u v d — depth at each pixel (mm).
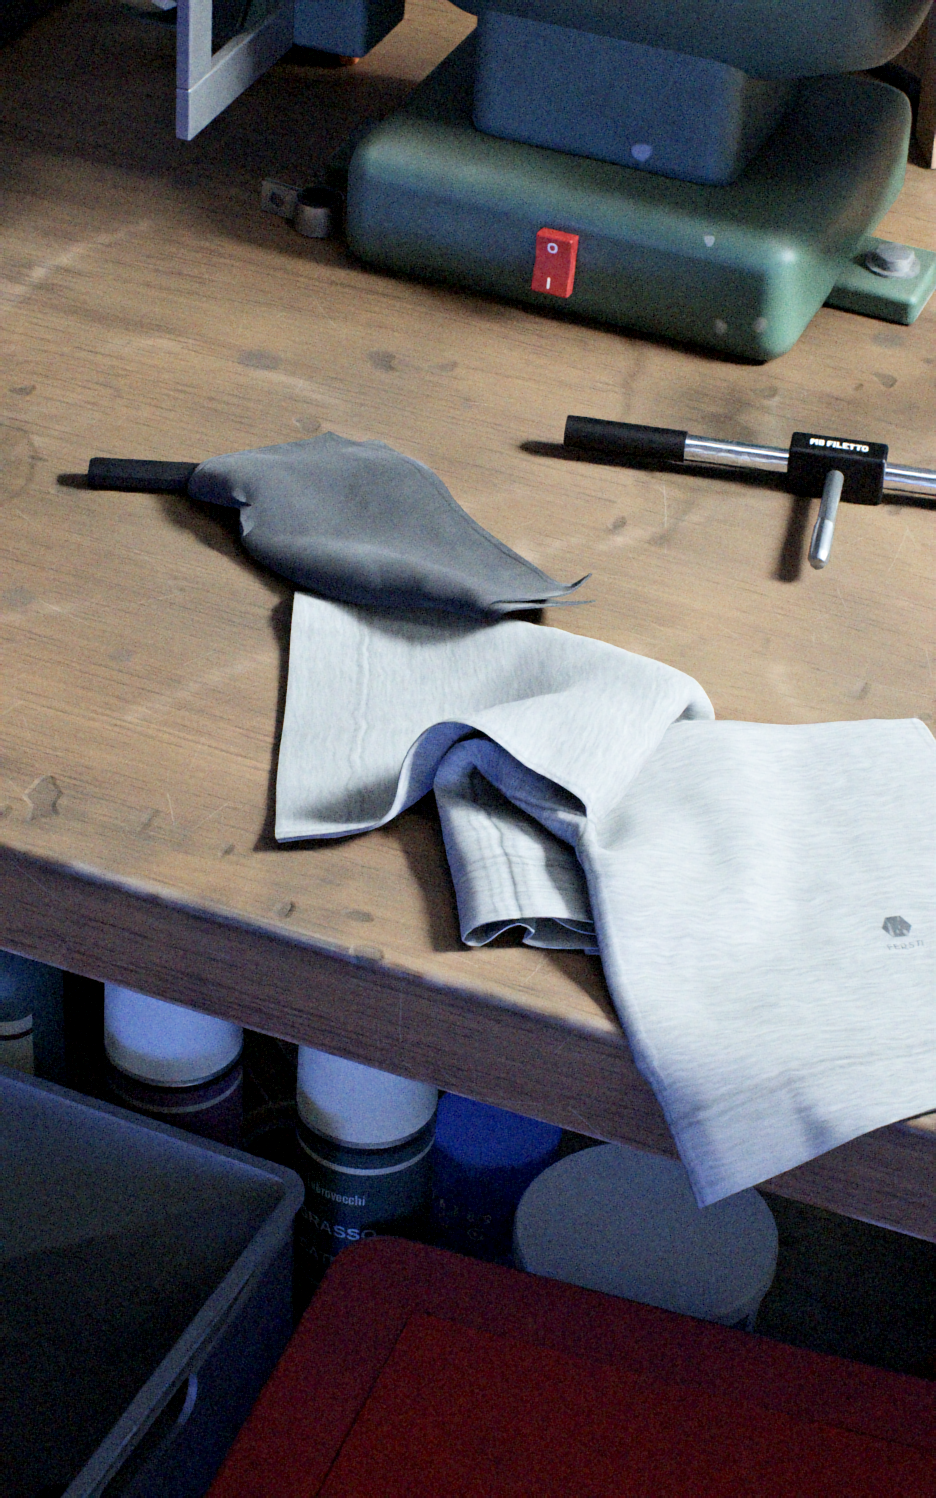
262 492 1173
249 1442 1497
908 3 1230
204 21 1263
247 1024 1050
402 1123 1678
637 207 1269
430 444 1230
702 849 1040
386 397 1253
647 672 1086
